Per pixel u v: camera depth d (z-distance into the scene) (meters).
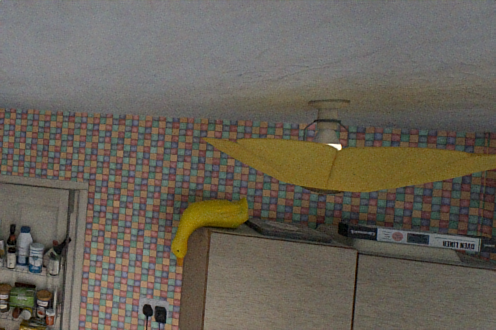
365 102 0.767
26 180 1.663
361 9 0.284
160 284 1.536
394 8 0.277
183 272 1.495
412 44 0.361
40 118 1.663
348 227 1.152
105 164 1.593
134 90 0.824
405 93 0.631
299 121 1.349
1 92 1.054
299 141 0.611
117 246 1.579
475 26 0.302
